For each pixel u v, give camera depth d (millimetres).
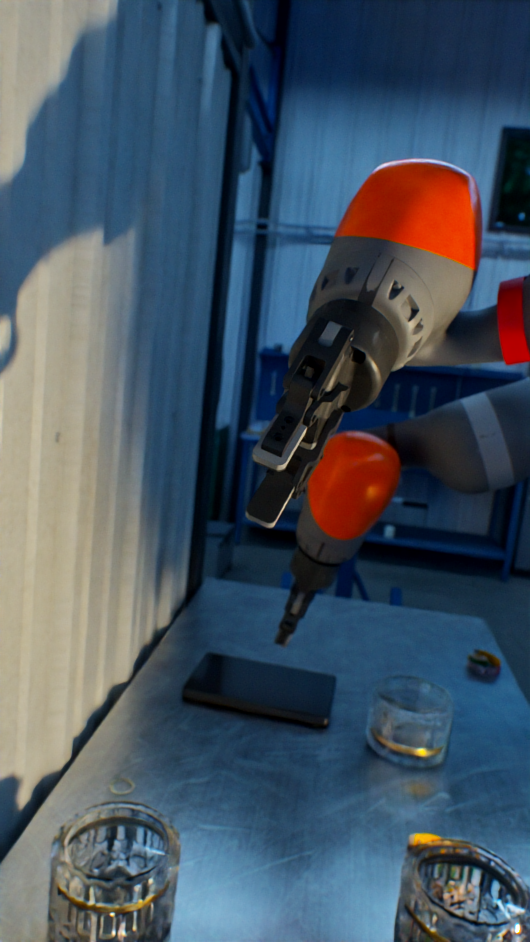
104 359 916
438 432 924
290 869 762
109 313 914
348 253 529
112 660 1139
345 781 936
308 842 808
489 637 1529
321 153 5621
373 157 5563
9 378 670
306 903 716
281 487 476
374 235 531
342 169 5614
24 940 638
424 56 5382
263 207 5642
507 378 5402
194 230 1293
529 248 5479
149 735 1000
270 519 459
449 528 5899
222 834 807
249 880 740
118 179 888
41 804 906
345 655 1352
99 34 761
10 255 644
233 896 715
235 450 5978
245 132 4076
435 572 5253
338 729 1070
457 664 1364
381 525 5789
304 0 5471
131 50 896
